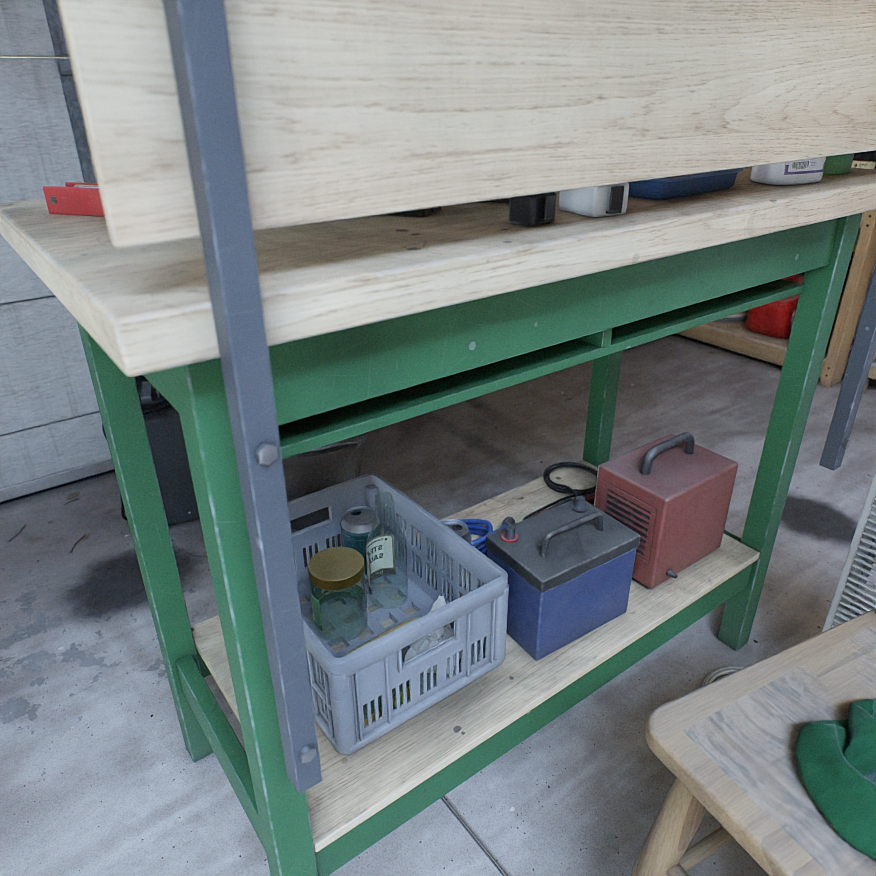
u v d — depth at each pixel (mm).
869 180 918
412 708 929
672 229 684
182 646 1061
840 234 1008
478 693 981
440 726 932
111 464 2011
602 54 549
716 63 633
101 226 665
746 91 673
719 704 709
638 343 864
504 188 539
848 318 2433
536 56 512
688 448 1204
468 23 469
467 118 496
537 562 998
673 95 614
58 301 1774
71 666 1358
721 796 618
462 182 514
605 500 1187
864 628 805
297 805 741
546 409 2397
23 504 1881
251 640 618
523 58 506
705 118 652
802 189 849
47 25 1557
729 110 669
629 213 708
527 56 507
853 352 1048
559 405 2425
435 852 1026
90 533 1758
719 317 955
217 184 385
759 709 703
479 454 2113
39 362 1800
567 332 735
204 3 349
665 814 739
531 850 1028
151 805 1096
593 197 675
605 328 771
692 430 2246
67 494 1925
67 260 539
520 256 576
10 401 1793
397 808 876
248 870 1005
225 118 375
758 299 1000
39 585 1577
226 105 373
